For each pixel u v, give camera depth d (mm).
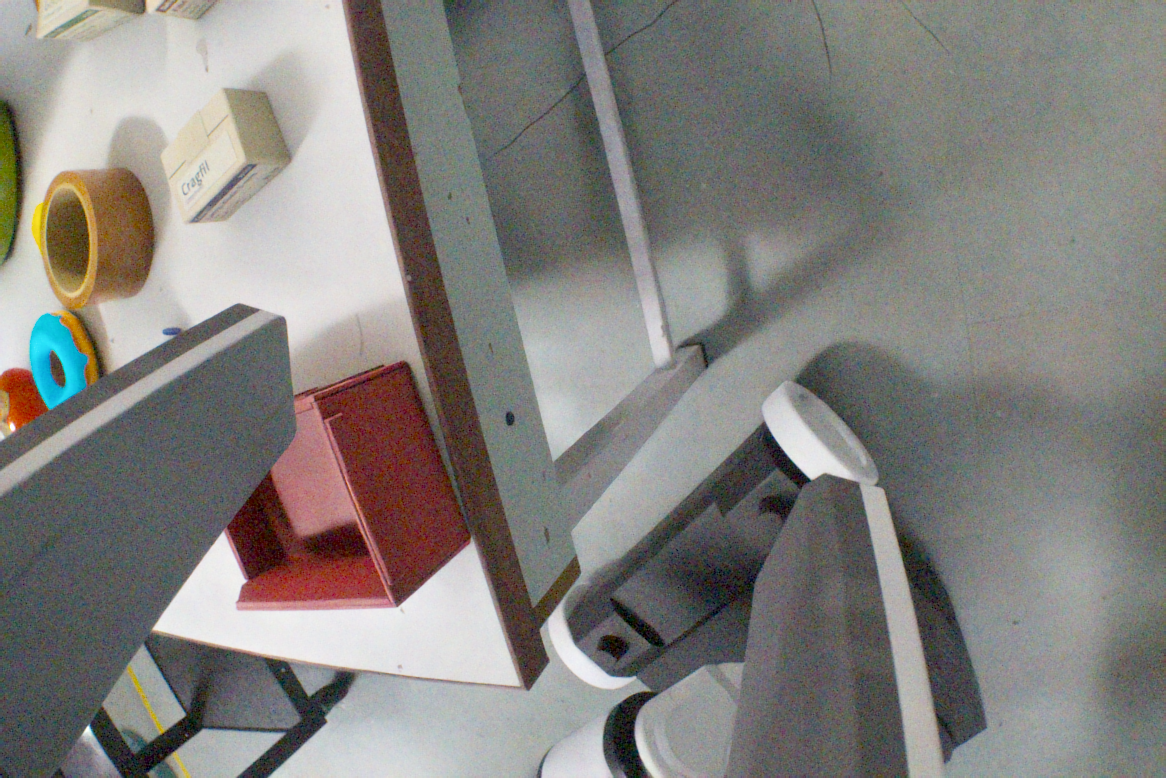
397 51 371
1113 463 846
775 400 907
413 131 378
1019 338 873
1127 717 896
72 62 415
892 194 900
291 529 410
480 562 362
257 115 332
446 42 426
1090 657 913
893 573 56
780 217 971
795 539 67
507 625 369
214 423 70
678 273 1050
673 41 961
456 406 360
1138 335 793
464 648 384
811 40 886
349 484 284
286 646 456
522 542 423
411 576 307
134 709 2334
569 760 589
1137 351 798
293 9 325
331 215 345
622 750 553
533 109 1070
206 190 331
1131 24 683
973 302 890
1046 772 981
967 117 829
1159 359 784
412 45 386
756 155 961
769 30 905
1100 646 902
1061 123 774
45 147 451
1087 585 897
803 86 909
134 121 395
